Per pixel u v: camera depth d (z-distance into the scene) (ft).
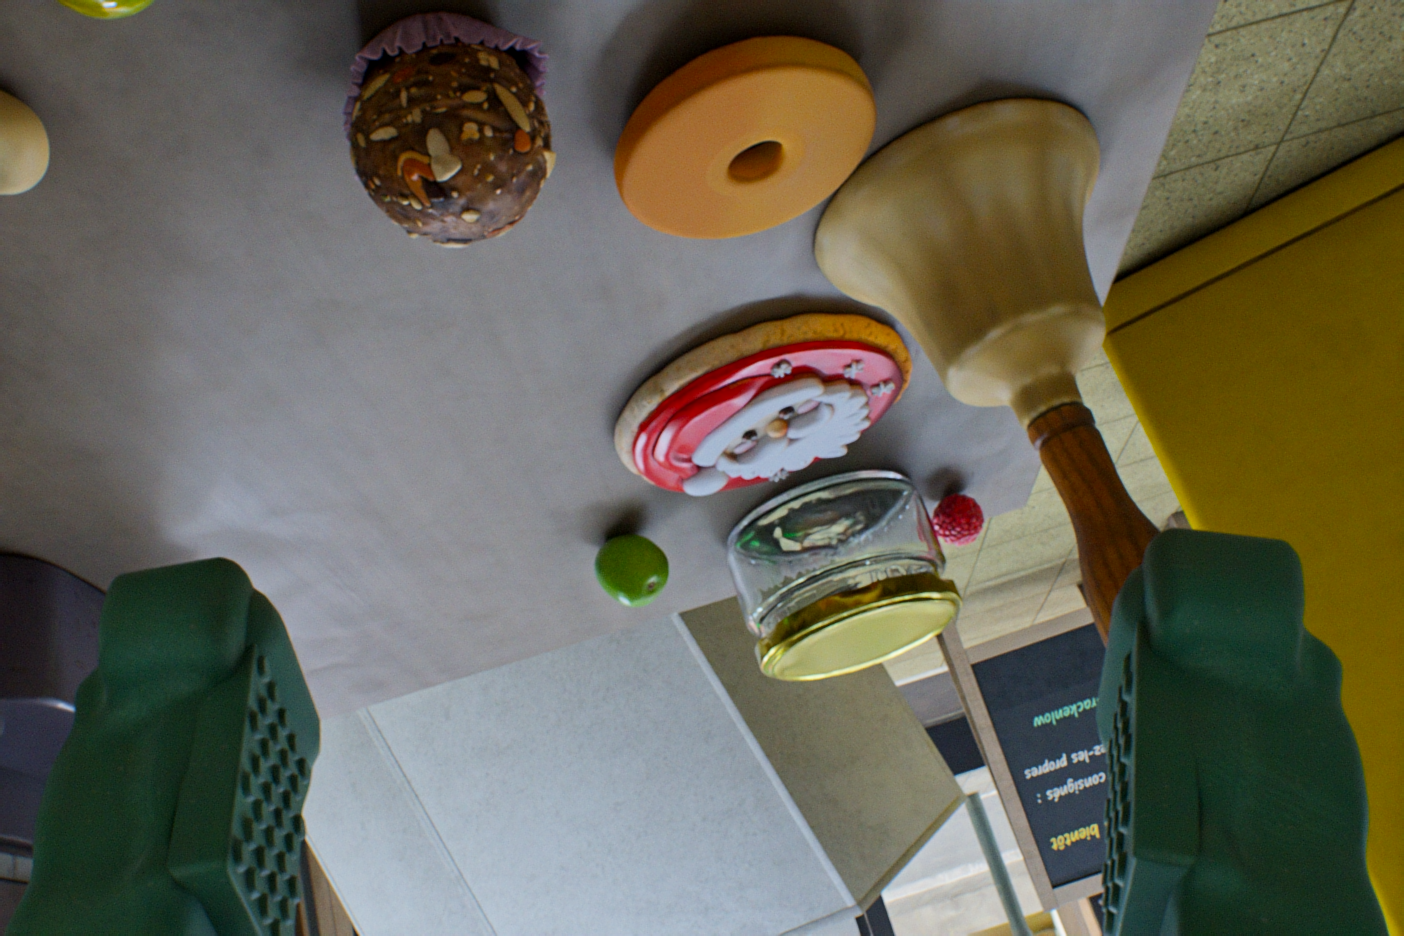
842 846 5.506
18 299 0.879
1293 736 0.378
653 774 5.915
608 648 5.891
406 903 7.370
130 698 0.420
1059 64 0.983
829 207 1.060
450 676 1.862
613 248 1.034
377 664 1.731
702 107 0.848
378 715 7.083
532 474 1.355
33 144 0.720
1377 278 6.101
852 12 0.867
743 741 5.540
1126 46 0.986
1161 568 0.411
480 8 0.771
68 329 0.924
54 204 0.810
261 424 1.115
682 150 0.882
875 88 0.947
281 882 0.409
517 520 1.447
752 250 1.095
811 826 5.443
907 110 0.982
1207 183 6.147
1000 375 1.016
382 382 1.112
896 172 1.013
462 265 0.996
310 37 0.752
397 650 1.705
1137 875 0.349
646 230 1.025
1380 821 5.542
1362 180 6.245
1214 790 0.360
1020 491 1.856
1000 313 0.991
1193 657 0.397
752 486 1.554
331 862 7.744
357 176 0.809
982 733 10.948
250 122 0.798
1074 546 11.131
